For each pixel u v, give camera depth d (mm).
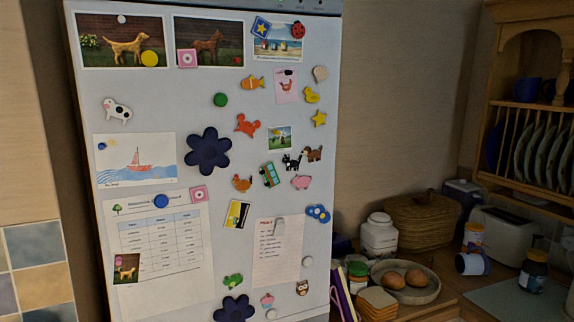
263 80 774
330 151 890
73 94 1156
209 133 740
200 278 836
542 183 1352
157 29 668
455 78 1786
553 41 1452
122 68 661
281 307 955
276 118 809
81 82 642
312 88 826
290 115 821
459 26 1711
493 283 1424
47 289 806
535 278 1326
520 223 1522
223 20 710
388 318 1180
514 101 1440
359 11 1483
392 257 1575
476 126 1822
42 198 762
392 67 1619
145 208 743
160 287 802
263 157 821
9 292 778
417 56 1659
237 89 757
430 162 1867
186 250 804
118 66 658
